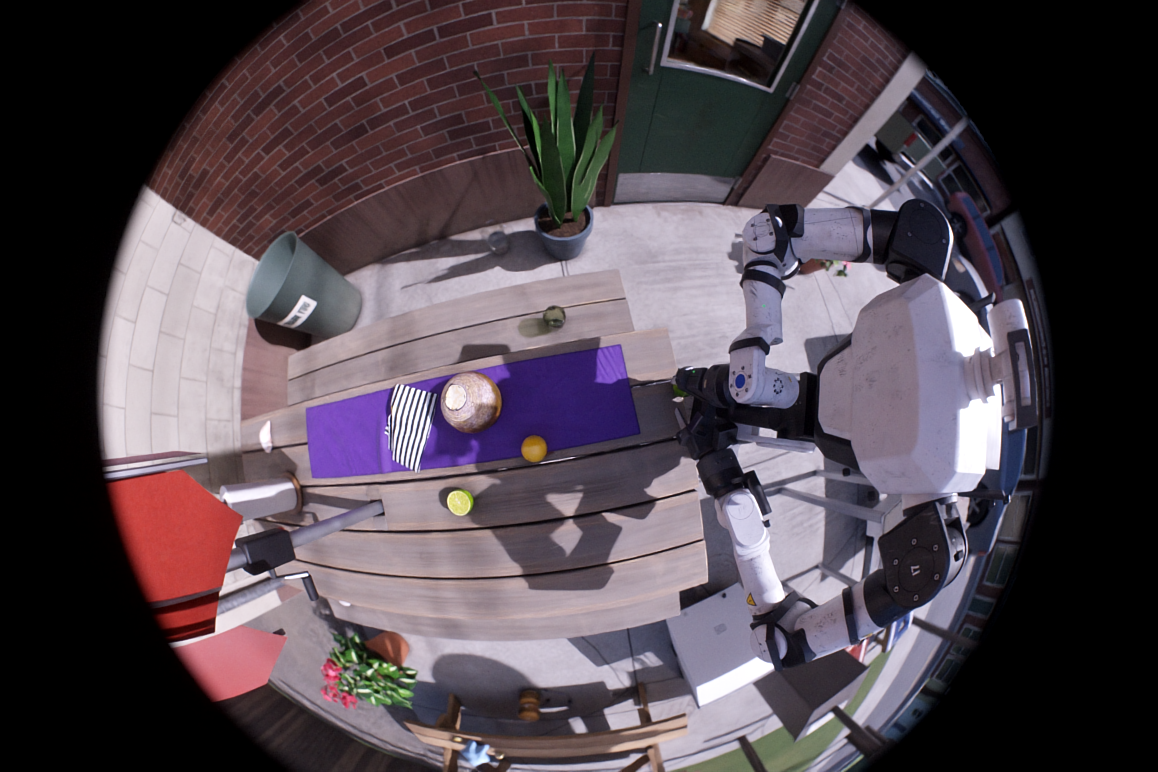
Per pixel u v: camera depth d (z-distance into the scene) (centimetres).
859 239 23.4
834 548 129.2
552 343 102.6
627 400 67.6
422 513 63.8
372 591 59.8
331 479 64.4
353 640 90.7
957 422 9.9
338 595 58.8
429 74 52.2
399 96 56.6
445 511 64.0
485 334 103.0
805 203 146.5
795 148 97.0
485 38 43.4
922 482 13.2
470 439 66.3
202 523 9.8
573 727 111.2
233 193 43.2
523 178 123.7
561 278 106.0
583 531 63.7
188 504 8.6
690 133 101.0
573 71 65.8
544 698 116.7
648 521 63.9
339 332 140.1
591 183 104.9
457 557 62.4
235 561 16.6
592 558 62.7
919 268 15.5
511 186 127.7
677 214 158.8
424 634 85.9
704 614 106.7
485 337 102.8
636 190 146.4
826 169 105.7
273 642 11.5
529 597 61.1
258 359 102.9
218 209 41.7
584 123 84.3
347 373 101.1
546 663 122.0
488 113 80.4
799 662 19.6
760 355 35.7
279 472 64.0
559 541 63.3
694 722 109.0
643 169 128.8
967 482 8.5
